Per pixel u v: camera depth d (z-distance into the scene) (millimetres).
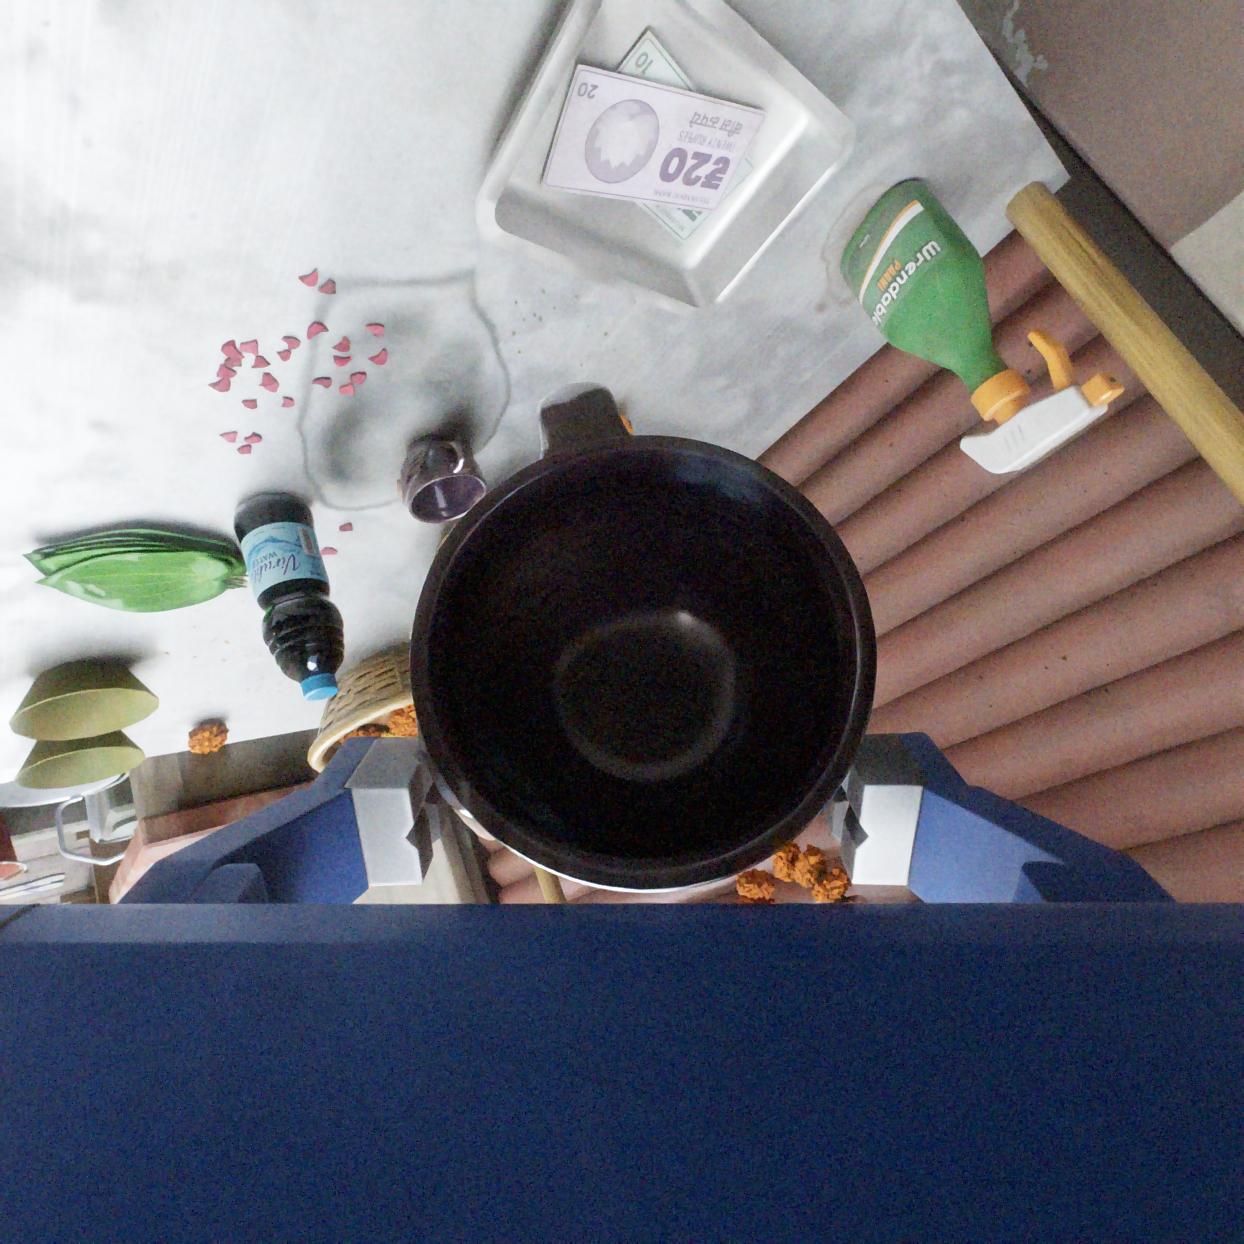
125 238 331
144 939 61
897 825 98
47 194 303
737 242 464
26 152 287
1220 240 539
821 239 521
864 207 509
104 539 494
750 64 370
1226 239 537
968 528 741
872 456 810
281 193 340
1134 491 648
